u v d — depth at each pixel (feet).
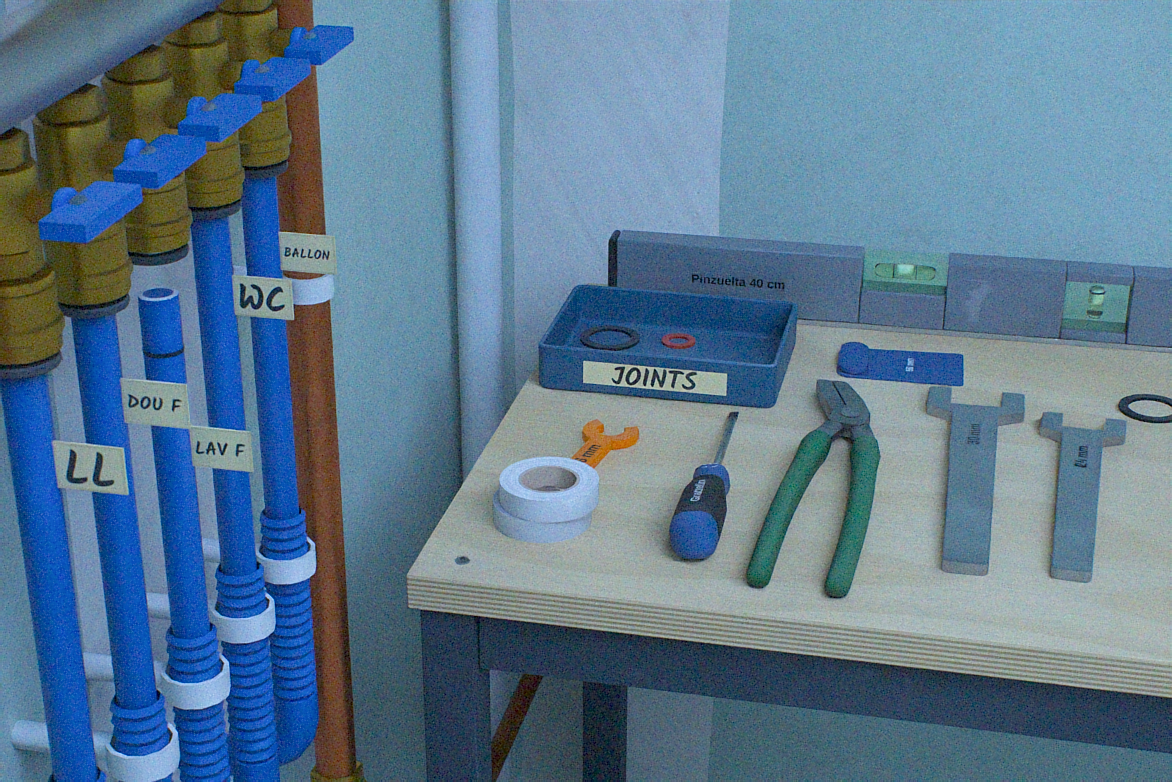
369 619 4.214
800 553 3.450
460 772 3.558
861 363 4.141
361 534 4.100
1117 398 4.041
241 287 2.725
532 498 3.455
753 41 4.493
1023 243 4.553
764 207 4.654
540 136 4.701
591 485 3.500
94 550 2.857
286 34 2.736
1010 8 4.335
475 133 4.349
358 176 3.858
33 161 2.119
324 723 3.410
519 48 4.621
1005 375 4.147
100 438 2.419
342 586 3.312
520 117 4.693
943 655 3.217
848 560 3.343
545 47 4.605
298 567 3.087
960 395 4.055
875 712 3.330
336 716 3.403
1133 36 4.303
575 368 4.044
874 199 4.587
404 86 4.092
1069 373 4.156
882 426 3.920
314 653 3.207
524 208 4.790
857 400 3.929
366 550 4.145
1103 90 4.366
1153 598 3.311
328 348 3.125
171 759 2.630
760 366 3.951
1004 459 3.786
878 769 5.248
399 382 4.260
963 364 4.187
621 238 4.410
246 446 2.619
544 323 4.907
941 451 3.818
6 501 2.587
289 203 3.003
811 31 4.454
